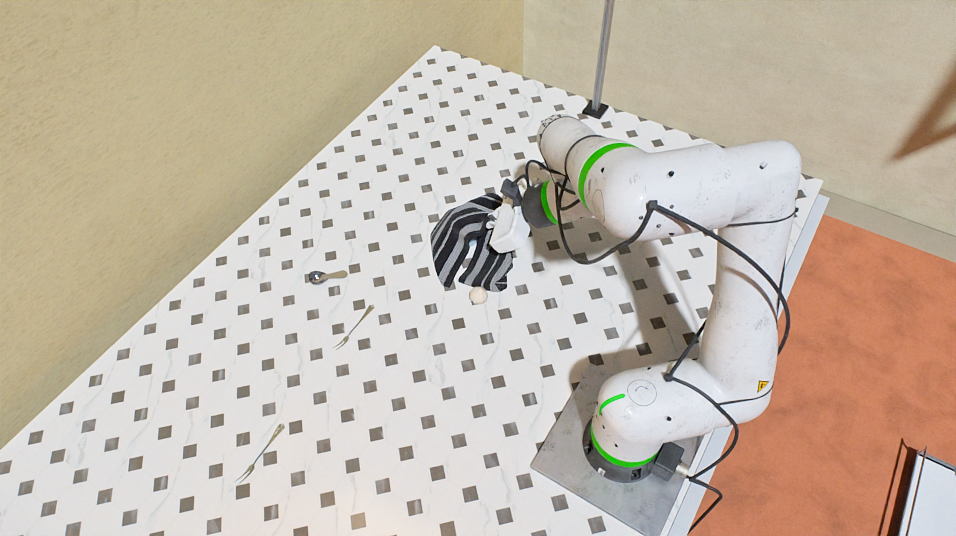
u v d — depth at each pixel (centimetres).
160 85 141.2
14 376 141.0
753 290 95.3
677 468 117.3
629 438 105.9
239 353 144.2
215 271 158.5
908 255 234.7
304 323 148.0
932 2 189.2
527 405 133.1
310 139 192.0
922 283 227.2
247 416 135.0
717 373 104.9
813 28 213.6
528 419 131.2
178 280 170.6
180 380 140.9
